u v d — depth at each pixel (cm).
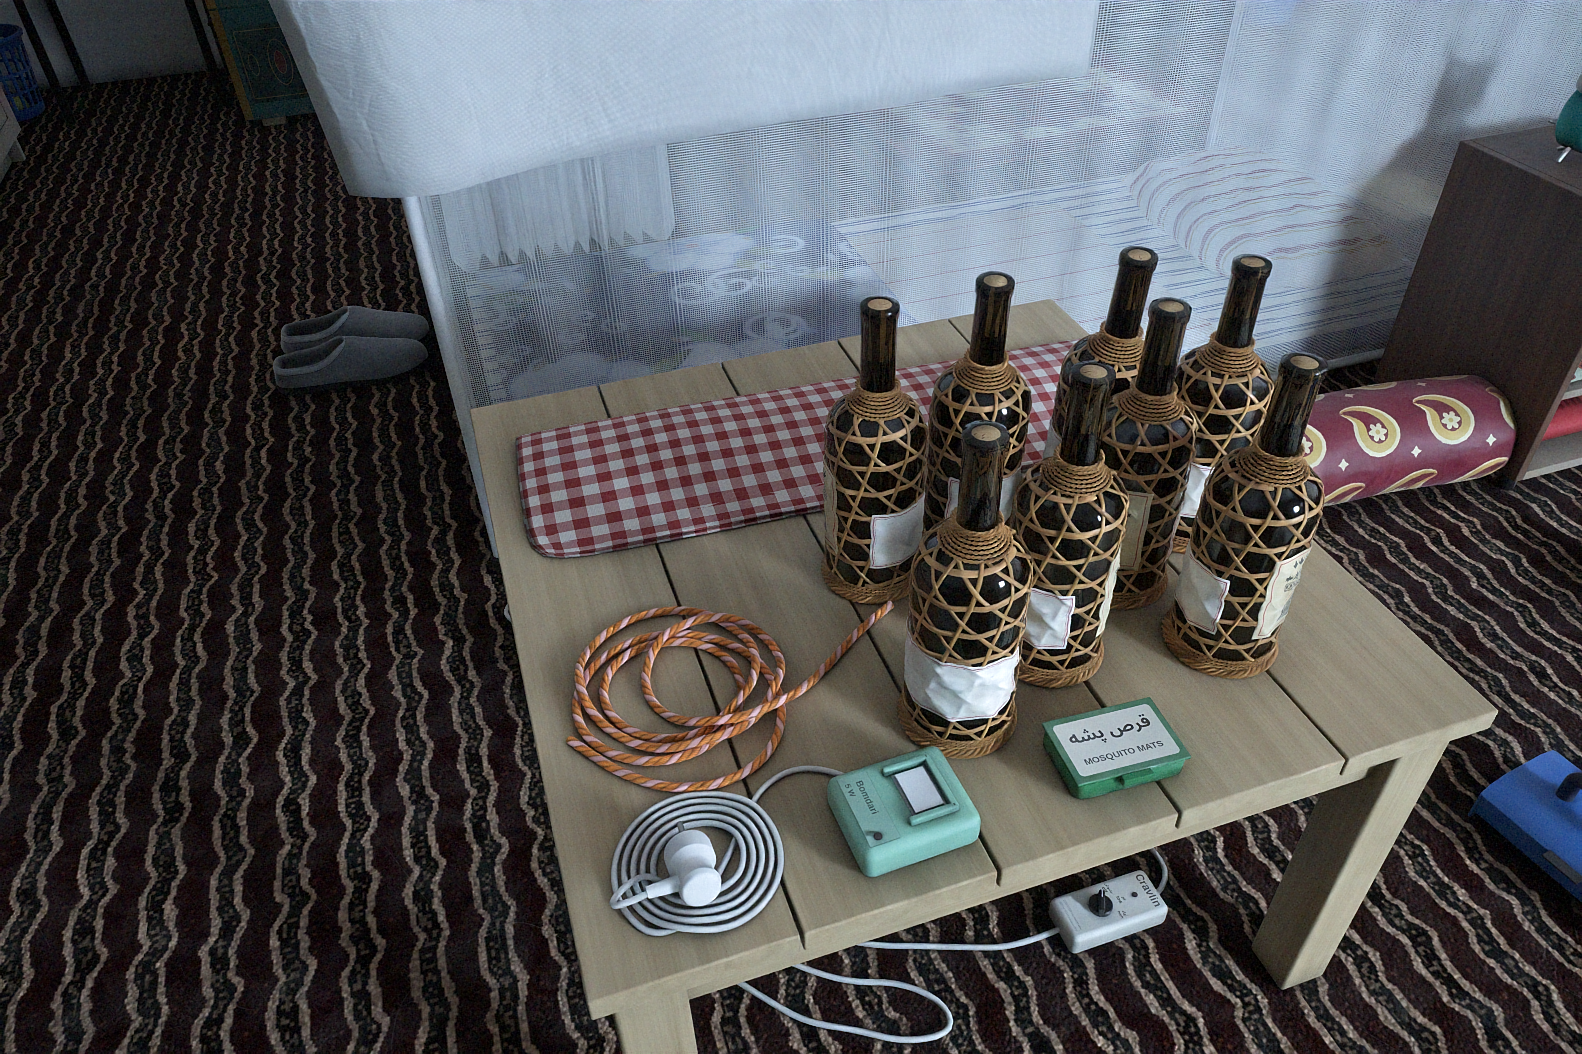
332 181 280.8
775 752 84.9
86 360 214.8
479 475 154.7
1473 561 162.5
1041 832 78.9
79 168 290.9
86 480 184.6
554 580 100.4
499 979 115.7
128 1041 111.4
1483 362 170.6
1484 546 164.9
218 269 243.9
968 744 83.4
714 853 75.3
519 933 119.7
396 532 172.5
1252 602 84.6
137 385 207.4
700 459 111.7
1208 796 80.9
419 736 141.0
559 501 107.8
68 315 229.0
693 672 91.4
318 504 178.4
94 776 137.1
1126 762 80.6
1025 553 75.8
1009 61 139.1
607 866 77.4
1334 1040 109.1
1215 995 112.8
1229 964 115.4
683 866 73.6
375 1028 111.9
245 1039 111.3
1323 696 88.1
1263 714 86.8
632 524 105.5
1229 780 82.0
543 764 84.4
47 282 240.7
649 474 110.3
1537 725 138.8
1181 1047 108.8
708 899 73.6
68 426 197.2
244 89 304.2
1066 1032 110.2
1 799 134.7
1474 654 148.3
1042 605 84.6
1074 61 141.7
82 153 299.1
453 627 156.1
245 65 300.8
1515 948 116.1
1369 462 163.2
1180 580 90.5
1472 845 125.7
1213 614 86.7
